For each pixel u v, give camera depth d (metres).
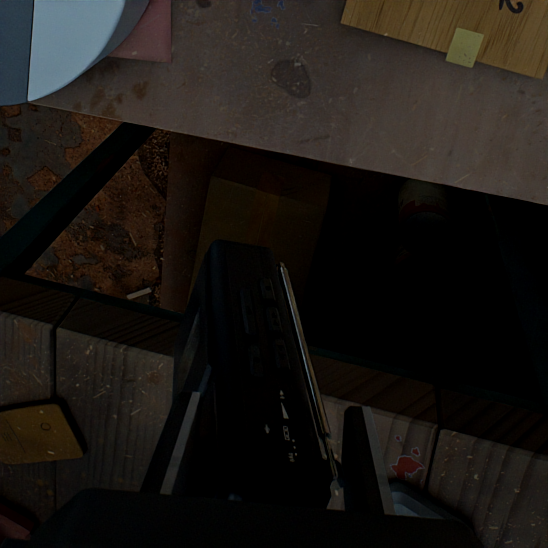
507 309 0.692
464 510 0.488
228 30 0.482
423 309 1.222
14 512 0.591
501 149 0.464
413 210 1.031
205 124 0.509
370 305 1.244
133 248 1.564
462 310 1.331
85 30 0.432
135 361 0.515
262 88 0.489
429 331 1.233
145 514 0.124
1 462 0.584
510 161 0.465
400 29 0.443
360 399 0.489
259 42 0.479
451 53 0.440
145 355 0.511
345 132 0.485
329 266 1.238
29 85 0.459
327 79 0.476
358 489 0.151
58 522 0.124
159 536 0.119
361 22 0.447
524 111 0.452
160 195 1.503
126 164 1.498
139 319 0.546
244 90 0.493
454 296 1.407
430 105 0.465
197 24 0.485
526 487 0.470
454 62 0.441
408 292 1.142
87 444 0.554
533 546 0.484
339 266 1.234
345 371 0.514
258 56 0.482
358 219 1.196
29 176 1.568
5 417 0.556
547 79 0.442
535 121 0.453
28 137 1.535
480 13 0.428
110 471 0.558
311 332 1.292
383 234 1.194
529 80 0.445
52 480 0.576
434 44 0.441
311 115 0.487
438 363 1.454
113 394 0.531
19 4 0.437
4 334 0.537
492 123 0.459
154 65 0.503
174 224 1.286
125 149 0.912
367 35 0.460
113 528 0.120
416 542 0.122
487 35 0.432
